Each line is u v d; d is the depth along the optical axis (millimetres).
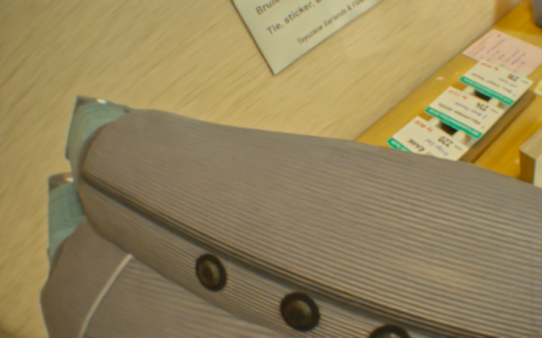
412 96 626
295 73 503
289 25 461
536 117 506
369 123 616
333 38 510
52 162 363
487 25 676
